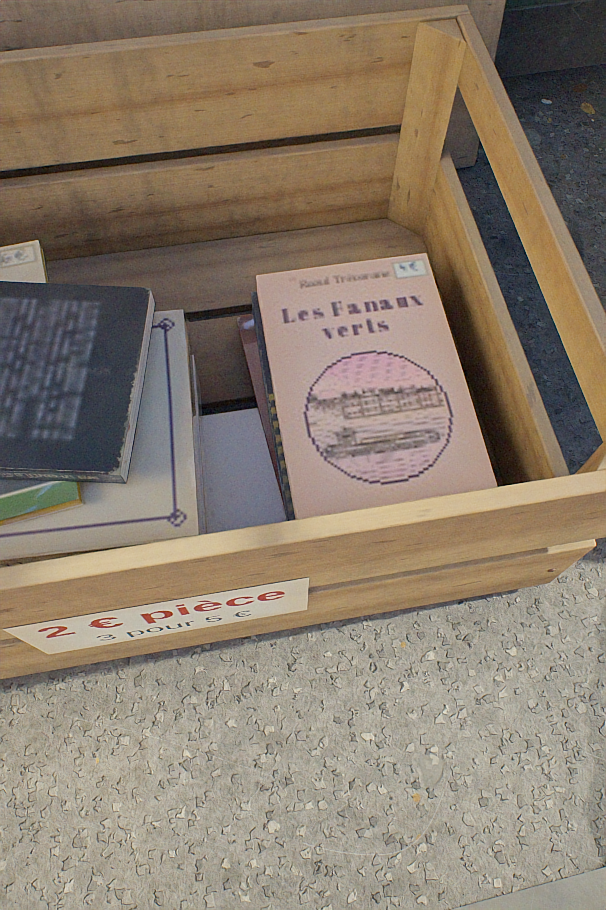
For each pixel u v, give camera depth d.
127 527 0.334
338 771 0.367
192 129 0.427
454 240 0.450
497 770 0.367
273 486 0.418
